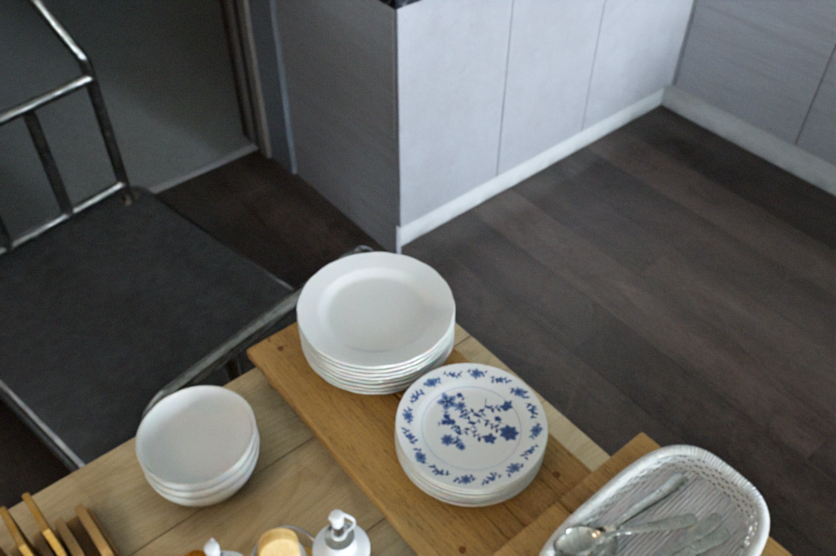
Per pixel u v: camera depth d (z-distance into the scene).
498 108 2.375
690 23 2.795
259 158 2.892
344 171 2.519
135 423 1.711
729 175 2.803
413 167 2.271
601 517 0.897
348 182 2.531
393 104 2.110
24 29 3.615
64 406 1.744
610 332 2.277
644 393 2.121
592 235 2.578
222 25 3.632
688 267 2.468
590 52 2.521
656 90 2.929
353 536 0.797
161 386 1.783
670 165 2.848
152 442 1.024
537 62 2.373
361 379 1.046
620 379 2.155
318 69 2.353
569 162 2.864
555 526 0.894
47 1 3.818
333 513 0.769
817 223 2.615
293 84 2.529
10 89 3.244
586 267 2.471
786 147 2.778
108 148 2.128
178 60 3.405
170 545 0.994
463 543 0.927
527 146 2.586
